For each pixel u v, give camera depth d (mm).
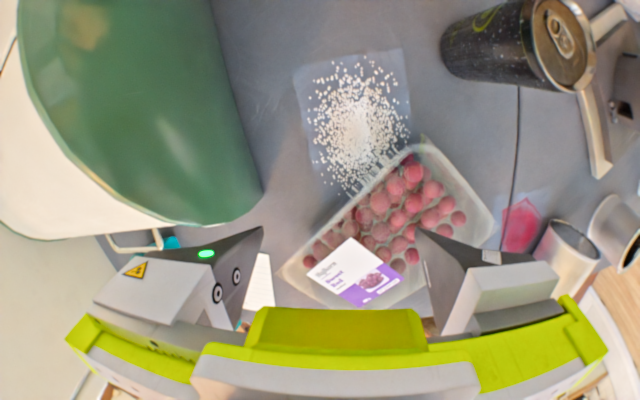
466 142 205
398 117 205
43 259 261
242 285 106
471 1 140
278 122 223
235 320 96
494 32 86
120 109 92
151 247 260
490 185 221
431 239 106
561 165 191
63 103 60
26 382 133
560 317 52
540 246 219
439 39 165
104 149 84
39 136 64
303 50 187
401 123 207
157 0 105
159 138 120
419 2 151
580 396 839
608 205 181
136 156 104
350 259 211
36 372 167
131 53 94
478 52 109
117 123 91
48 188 93
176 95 135
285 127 224
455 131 202
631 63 68
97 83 77
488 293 60
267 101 214
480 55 109
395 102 199
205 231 304
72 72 62
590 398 820
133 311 56
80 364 273
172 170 130
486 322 59
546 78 70
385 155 224
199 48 157
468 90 181
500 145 199
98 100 79
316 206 262
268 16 174
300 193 257
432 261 103
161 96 121
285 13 172
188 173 145
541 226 232
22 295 198
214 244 103
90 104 74
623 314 797
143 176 108
